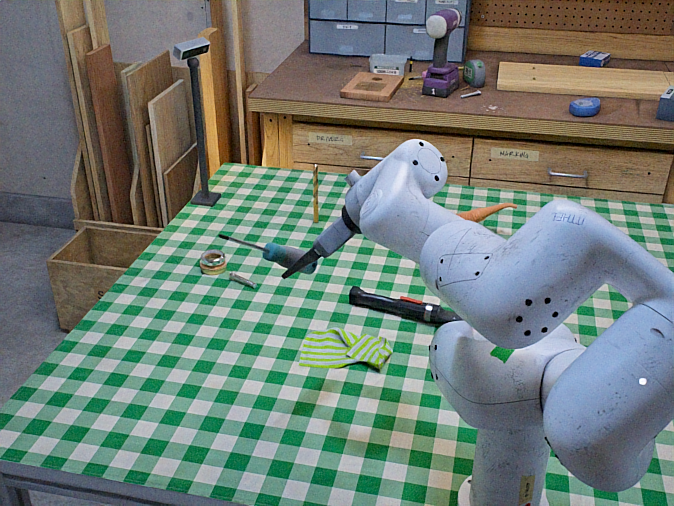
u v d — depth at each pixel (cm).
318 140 218.6
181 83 274.5
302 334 139.8
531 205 187.3
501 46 254.8
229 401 123.6
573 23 246.0
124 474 109.8
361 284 154.9
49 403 123.0
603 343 60.6
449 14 203.9
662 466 111.8
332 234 100.4
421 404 123.2
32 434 116.9
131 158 304.1
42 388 126.3
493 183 213.7
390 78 222.7
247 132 271.2
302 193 192.6
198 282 155.3
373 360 129.8
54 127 312.0
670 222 179.6
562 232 62.3
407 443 115.5
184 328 141.2
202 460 112.2
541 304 62.0
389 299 144.8
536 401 75.5
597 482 59.3
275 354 134.5
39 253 314.5
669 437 117.0
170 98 266.6
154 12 278.0
